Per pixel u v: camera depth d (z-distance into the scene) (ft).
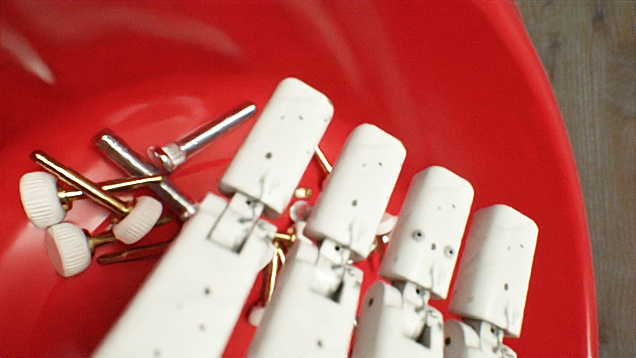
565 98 0.951
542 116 0.663
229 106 0.713
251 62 0.629
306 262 0.209
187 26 0.457
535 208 0.781
